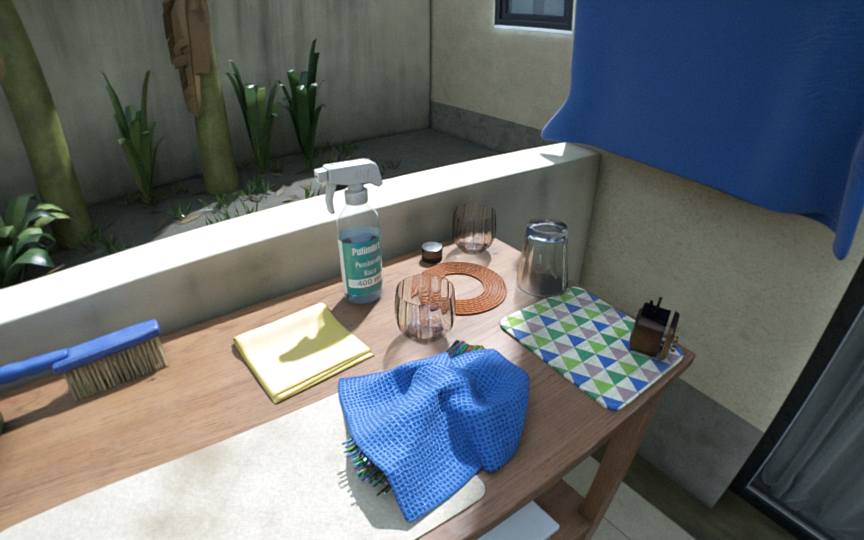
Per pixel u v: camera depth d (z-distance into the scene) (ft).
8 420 1.539
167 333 2.171
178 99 10.103
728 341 3.175
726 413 3.314
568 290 2.472
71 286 1.888
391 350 2.069
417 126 14.746
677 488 3.867
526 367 1.969
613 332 2.147
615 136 3.193
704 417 3.514
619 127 3.135
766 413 2.994
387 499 1.397
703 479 3.638
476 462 1.529
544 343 2.088
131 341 1.781
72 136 8.845
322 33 11.562
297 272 2.510
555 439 1.620
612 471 2.425
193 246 2.240
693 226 3.201
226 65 10.459
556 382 1.884
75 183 7.562
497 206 3.237
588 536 2.828
